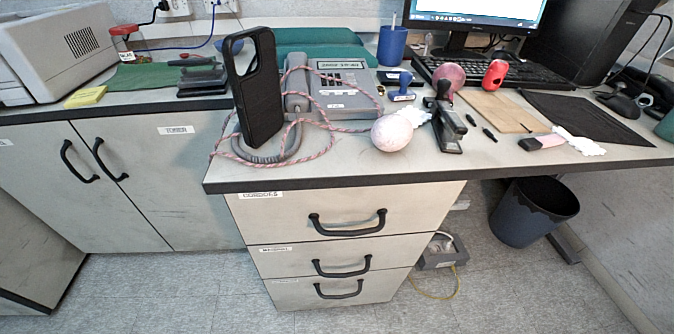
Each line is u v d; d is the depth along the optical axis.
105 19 0.629
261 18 0.797
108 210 0.717
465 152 0.377
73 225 0.755
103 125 0.512
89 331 0.731
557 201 0.957
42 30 0.444
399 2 0.817
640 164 0.388
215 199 0.726
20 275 0.650
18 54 0.402
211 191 0.324
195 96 0.505
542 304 0.839
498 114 0.470
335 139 0.395
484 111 0.478
